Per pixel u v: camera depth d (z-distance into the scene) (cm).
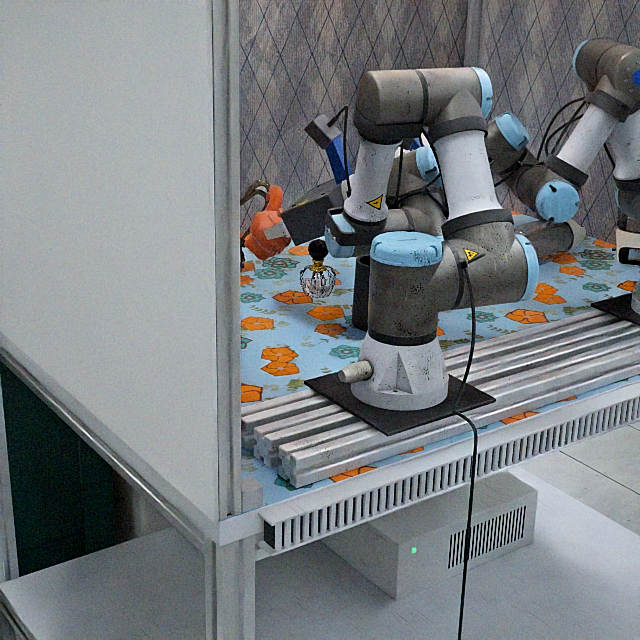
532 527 225.9
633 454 315.0
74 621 199.6
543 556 223.1
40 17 133.0
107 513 239.4
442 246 137.3
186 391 119.9
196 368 116.7
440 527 208.8
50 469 228.4
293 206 165.4
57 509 232.6
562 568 219.3
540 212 163.7
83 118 128.4
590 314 173.2
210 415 116.2
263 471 131.8
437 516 212.5
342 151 164.6
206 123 104.6
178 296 116.9
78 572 213.9
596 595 211.0
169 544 223.8
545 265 208.8
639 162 173.6
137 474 142.6
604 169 221.0
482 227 138.8
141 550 221.6
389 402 137.6
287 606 205.4
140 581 211.6
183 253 113.9
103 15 118.5
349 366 137.0
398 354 136.8
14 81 144.6
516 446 143.0
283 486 128.6
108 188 126.4
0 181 157.1
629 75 158.0
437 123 143.0
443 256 136.0
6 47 144.6
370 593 209.8
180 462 124.9
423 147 158.6
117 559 218.4
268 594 208.7
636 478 302.0
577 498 291.1
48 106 136.6
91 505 236.3
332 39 221.7
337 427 136.6
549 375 150.6
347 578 214.3
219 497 120.0
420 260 132.7
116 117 120.9
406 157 159.1
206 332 113.2
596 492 294.3
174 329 119.3
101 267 132.7
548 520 236.1
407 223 155.2
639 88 158.9
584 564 220.8
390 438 134.6
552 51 226.2
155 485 133.8
